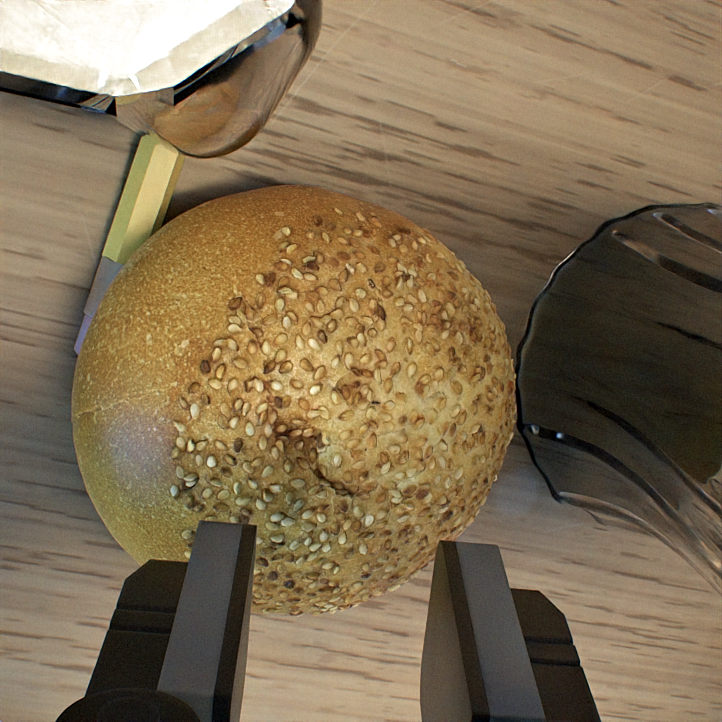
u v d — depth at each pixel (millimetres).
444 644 128
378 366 180
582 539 246
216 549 130
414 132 213
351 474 182
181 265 181
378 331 181
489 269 224
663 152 230
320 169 209
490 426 196
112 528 190
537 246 226
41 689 216
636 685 260
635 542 251
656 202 232
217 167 203
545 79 219
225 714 106
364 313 180
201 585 123
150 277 182
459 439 191
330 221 186
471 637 118
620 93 224
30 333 200
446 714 122
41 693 216
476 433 194
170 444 178
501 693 110
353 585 194
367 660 237
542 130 221
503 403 199
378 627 236
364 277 182
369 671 237
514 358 231
